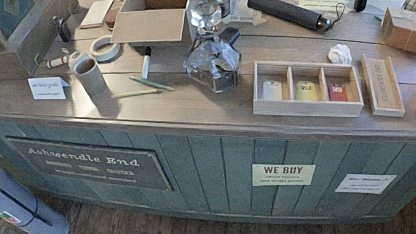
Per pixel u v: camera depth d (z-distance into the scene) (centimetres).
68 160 108.5
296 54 86.1
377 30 89.9
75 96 85.6
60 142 98.9
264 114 75.1
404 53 82.9
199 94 80.9
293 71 79.4
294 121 73.0
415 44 80.1
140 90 83.9
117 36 82.3
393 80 75.6
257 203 120.3
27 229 127.0
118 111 80.4
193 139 86.7
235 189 110.7
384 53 83.5
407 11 82.2
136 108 80.4
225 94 80.0
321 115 72.8
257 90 78.9
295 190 106.8
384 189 100.4
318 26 88.8
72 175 120.6
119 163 103.0
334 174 94.8
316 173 94.4
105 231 153.3
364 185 98.3
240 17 98.2
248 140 83.3
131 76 87.5
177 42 92.3
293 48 87.6
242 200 118.9
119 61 92.0
